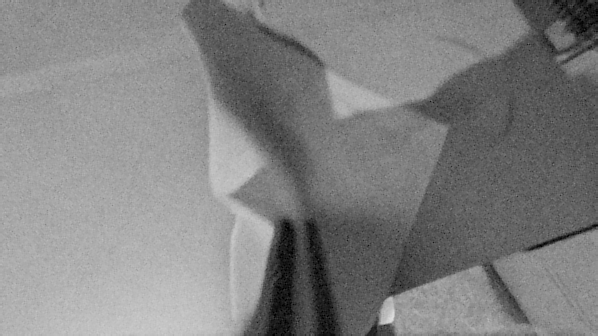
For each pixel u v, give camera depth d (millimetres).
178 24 151
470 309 816
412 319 802
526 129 145
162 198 126
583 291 592
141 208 124
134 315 109
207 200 126
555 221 128
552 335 733
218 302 112
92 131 137
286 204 83
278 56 147
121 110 142
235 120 74
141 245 118
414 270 118
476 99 151
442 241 123
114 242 119
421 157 136
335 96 144
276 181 81
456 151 139
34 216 121
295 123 134
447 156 138
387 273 116
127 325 108
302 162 127
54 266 114
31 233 119
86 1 168
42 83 143
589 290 578
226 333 108
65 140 135
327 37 164
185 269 116
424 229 125
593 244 524
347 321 111
